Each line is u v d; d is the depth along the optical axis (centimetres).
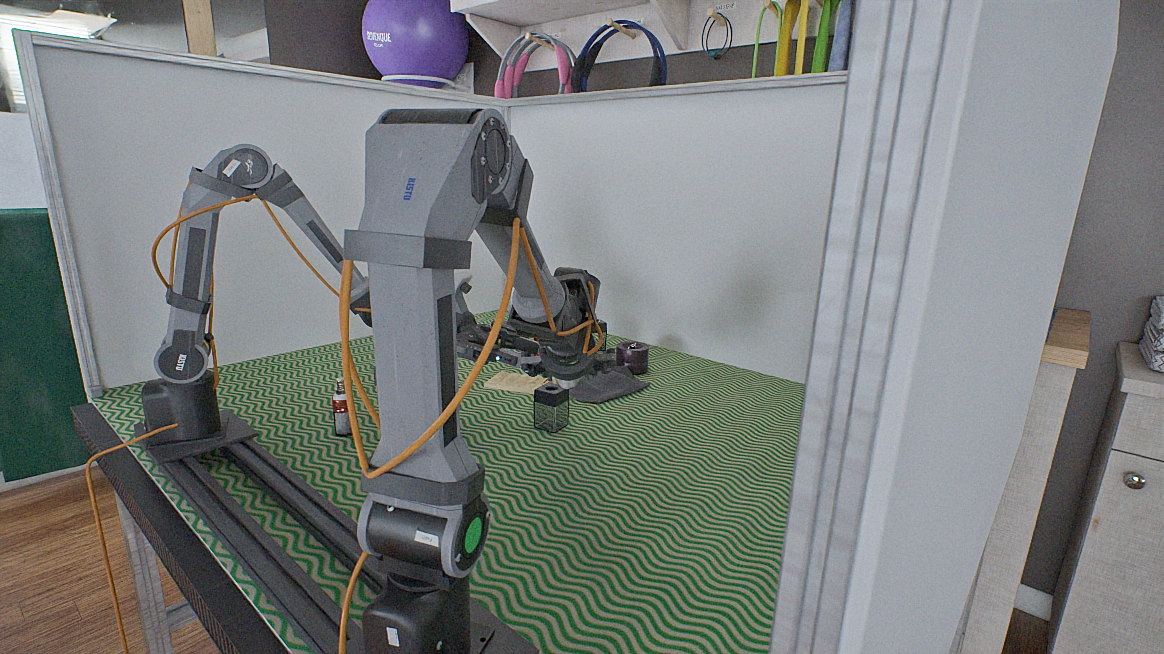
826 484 17.0
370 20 237.9
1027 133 23.0
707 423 103.8
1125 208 135.8
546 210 166.4
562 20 230.2
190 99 112.3
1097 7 38.7
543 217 167.7
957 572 42.3
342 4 262.7
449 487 41.3
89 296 106.6
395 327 39.0
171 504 75.2
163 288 114.9
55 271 193.2
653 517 75.0
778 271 124.3
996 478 60.1
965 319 19.9
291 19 248.0
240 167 77.7
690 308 140.5
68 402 201.7
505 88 242.6
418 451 41.2
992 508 67.0
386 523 43.2
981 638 130.6
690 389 119.9
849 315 15.7
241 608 58.1
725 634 56.2
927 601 29.3
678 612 58.9
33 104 94.9
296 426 97.8
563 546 68.7
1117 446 117.8
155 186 110.8
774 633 18.5
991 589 127.6
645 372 128.5
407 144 38.6
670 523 73.8
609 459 89.7
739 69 189.4
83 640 143.6
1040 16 19.5
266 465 80.0
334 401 92.6
